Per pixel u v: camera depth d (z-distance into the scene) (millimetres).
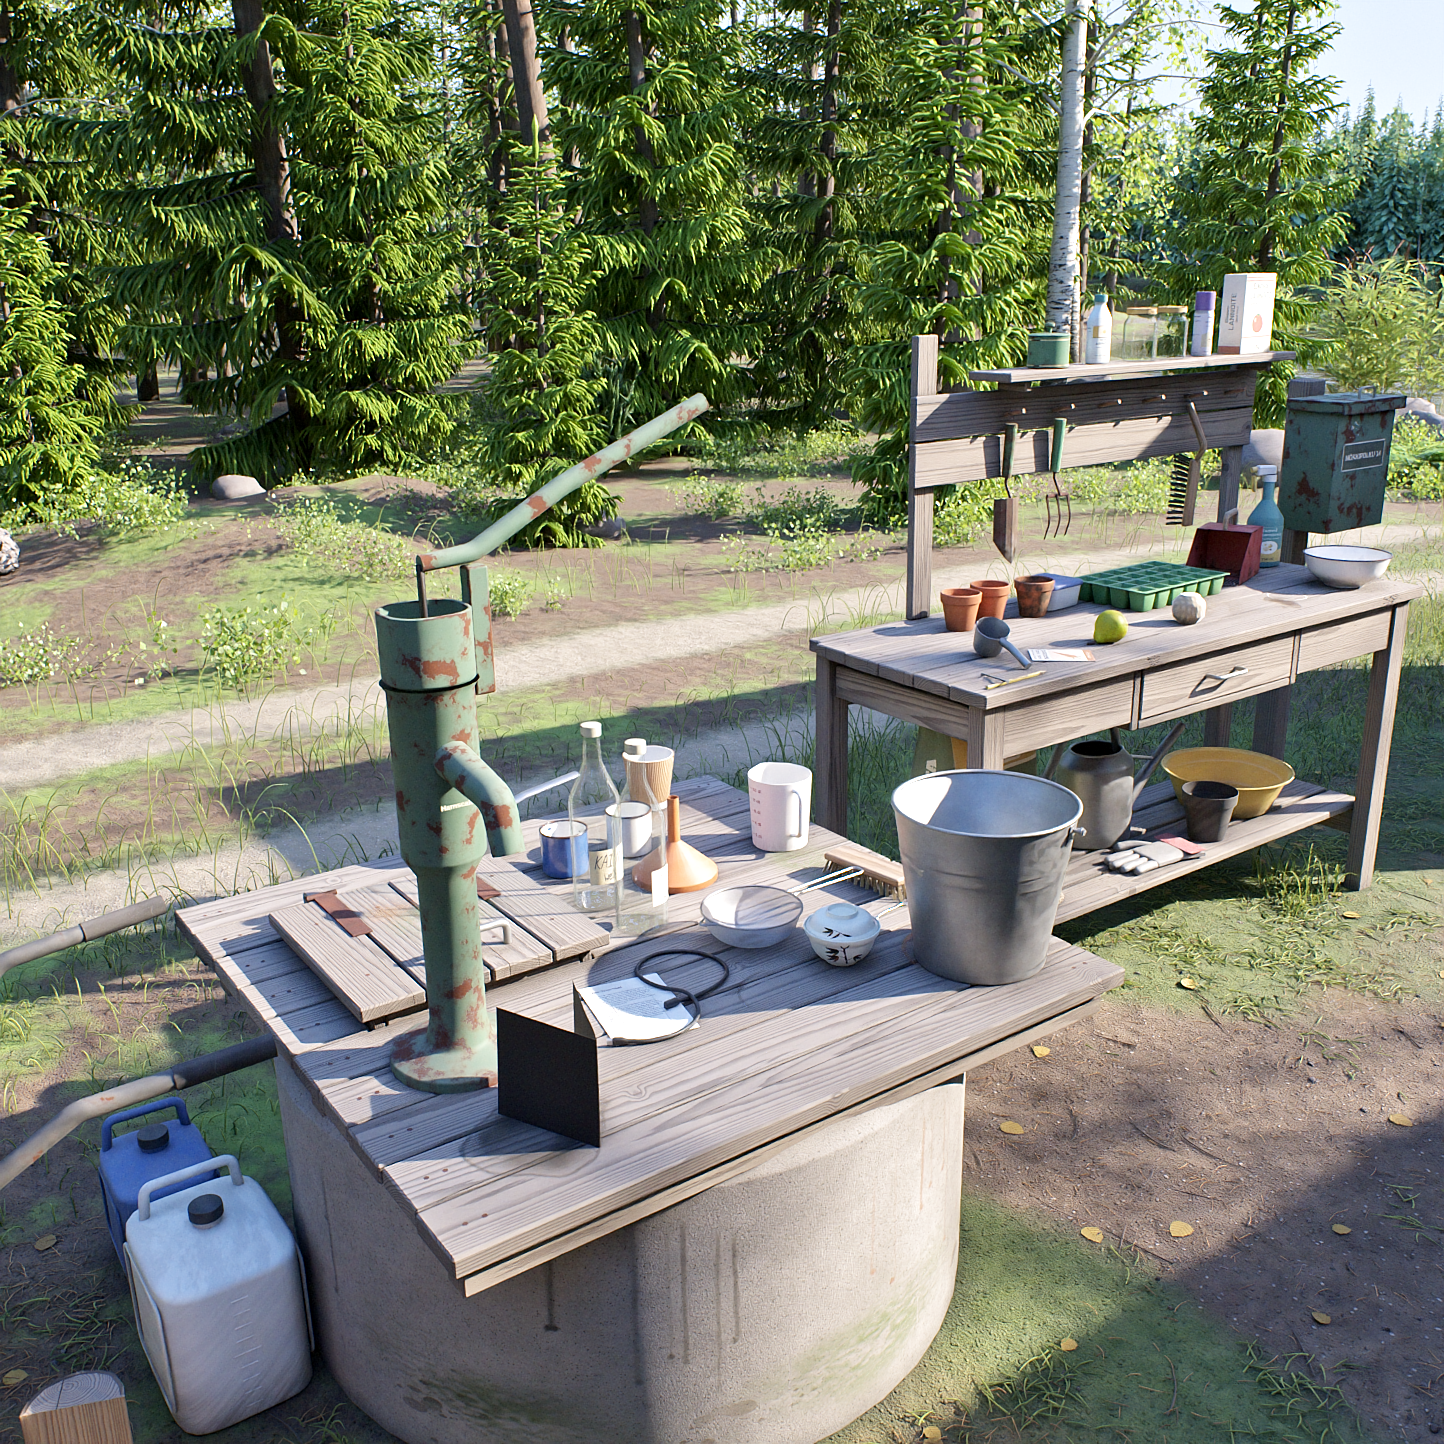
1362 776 3632
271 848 3819
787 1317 1901
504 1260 1612
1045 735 2820
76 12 13509
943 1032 1976
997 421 3211
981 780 2251
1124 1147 2653
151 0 11045
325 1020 2041
